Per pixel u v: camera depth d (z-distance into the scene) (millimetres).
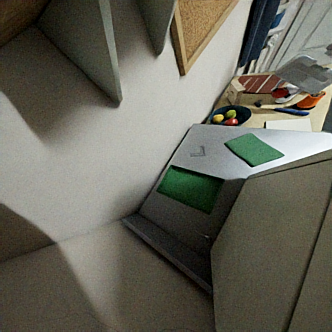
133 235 303
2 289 126
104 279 173
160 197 394
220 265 183
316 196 92
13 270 145
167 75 257
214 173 360
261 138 353
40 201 156
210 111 702
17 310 116
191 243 303
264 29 596
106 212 282
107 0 69
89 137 173
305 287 68
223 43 435
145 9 154
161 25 164
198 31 267
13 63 97
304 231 86
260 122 529
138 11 157
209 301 198
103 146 199
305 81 387
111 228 299
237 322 98
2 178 119
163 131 344
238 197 285
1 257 146
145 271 211
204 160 392
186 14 216
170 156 473
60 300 134
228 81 760
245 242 152
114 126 201
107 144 204
